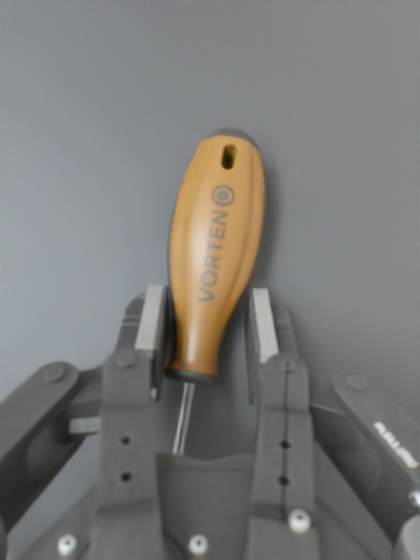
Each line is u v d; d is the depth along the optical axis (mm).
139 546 82
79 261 186
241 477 104
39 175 192
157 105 201
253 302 160
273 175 197
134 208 191
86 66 203
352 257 191
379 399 124
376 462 130
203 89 203
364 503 124
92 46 205
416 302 188
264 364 140
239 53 208
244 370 180
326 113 204
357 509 172
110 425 107
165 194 193
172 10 211
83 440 136
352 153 200
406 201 197
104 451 101
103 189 192
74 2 209
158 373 143
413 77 209
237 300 163
